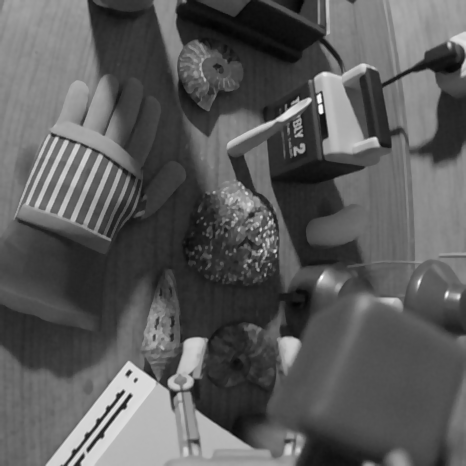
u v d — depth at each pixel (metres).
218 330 0.414
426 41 0.500
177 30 0.432
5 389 0.303
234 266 0.400
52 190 0.299
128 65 0.397
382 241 0.531
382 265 0.527
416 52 0.516
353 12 0.611
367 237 0.550
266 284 0.454
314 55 0.542
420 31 0.509
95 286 0.334
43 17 0.353
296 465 0.066
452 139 0.461
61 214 0.297
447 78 0.422
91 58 0.377
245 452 0.124
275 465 0.114
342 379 0.051
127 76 0.395
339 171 0.435
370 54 0.575
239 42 0.476
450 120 0.465
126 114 0.354
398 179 0.515
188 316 0.402
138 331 0.373
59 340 0.334
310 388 0.053
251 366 0.419
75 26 0.370
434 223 0.479
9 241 0.294
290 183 0.489
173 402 0.170
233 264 0.398
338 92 0.387
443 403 0.051
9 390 0.305
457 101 0.455
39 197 0.297
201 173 0.428
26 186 0.306
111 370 0.355
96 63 0.379
